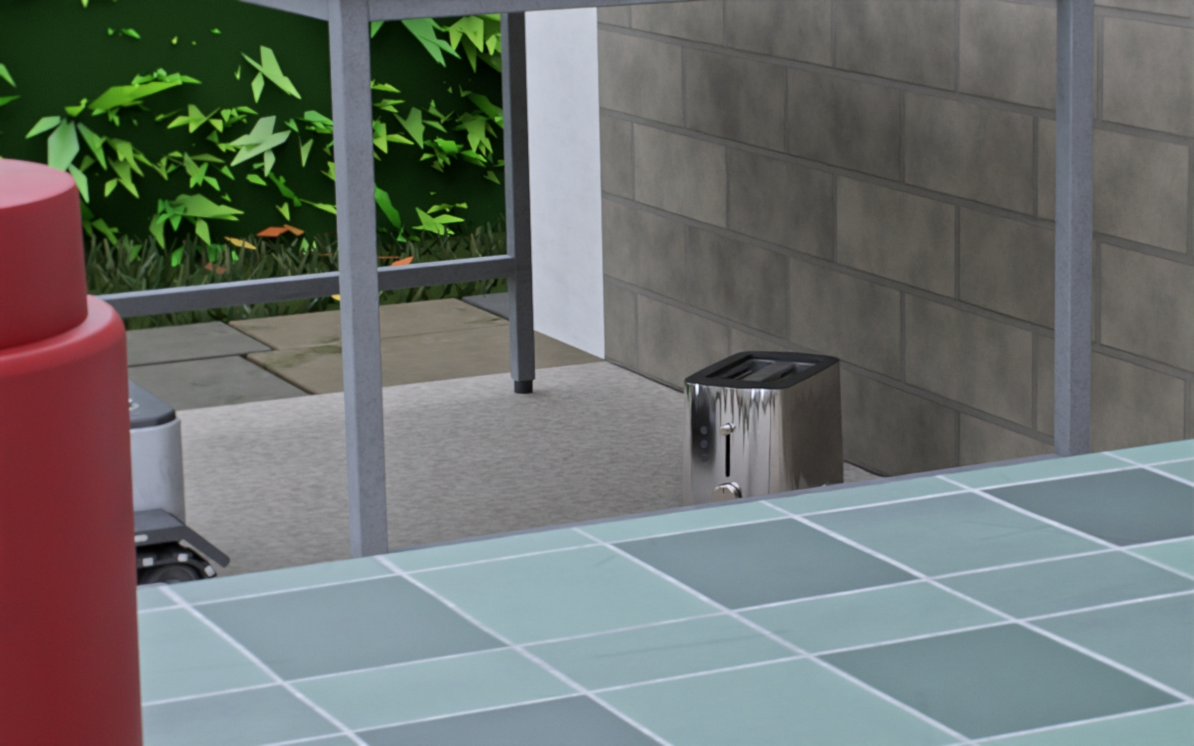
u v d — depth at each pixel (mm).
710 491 4008
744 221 4617
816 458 4059
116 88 6967
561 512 4164
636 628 784
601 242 5085
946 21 4043
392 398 4871
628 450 4506
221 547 4015
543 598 812
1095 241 3784
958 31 4018
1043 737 697
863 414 4351
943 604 801
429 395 4888
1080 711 715
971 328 4066
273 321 6157
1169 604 798
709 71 4670
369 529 3120
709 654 762
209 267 6652
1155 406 3705
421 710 723
